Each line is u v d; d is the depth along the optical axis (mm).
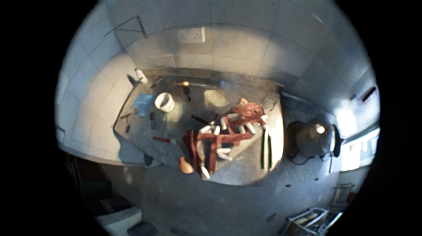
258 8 196
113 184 692
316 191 612
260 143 419
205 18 295
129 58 544
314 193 607
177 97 551
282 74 471
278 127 451
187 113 500
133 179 889
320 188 605
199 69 552
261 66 481
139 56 543
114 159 486
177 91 573
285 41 288
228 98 539
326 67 249
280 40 296
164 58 566
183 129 459
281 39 289
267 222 575
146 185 887
